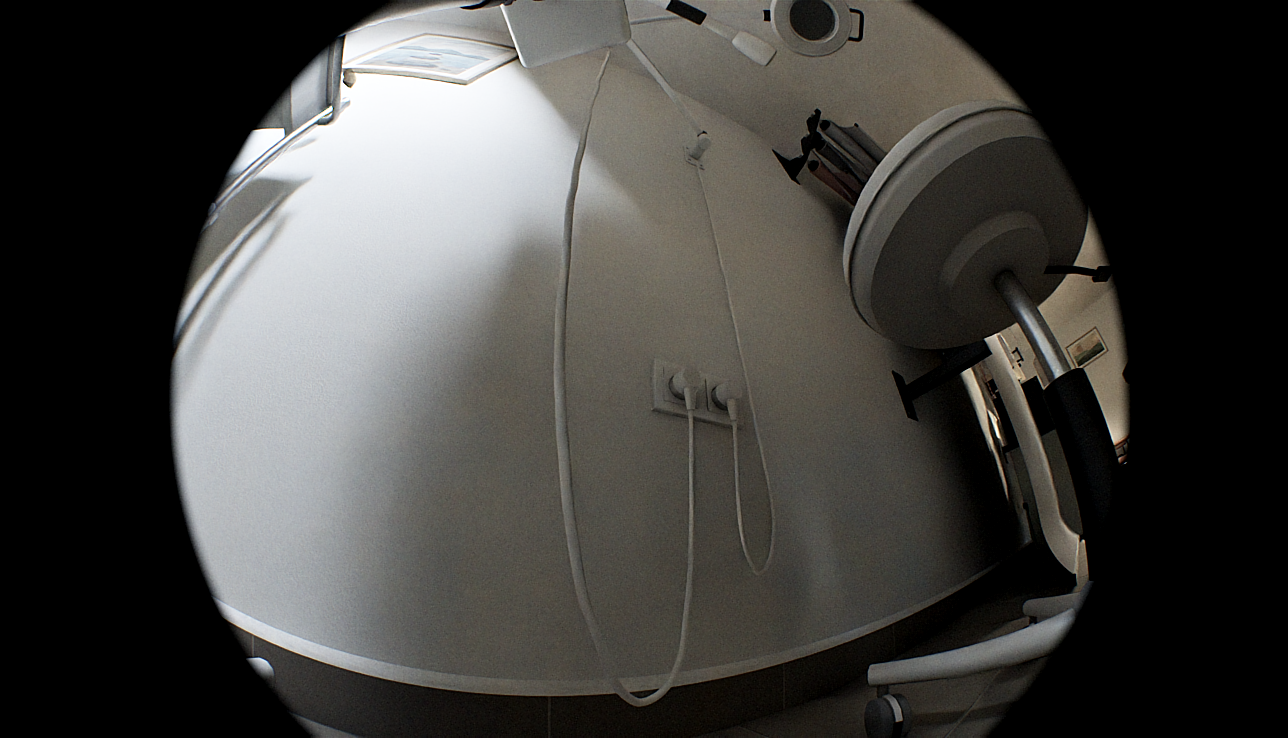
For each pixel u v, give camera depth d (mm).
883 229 258
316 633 190
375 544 258
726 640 363
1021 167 158
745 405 556
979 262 241
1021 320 223
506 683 249
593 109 908
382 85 563
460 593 276
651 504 408
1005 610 465
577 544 165
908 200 225
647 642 328
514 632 280
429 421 335
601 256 570
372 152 453
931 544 652
